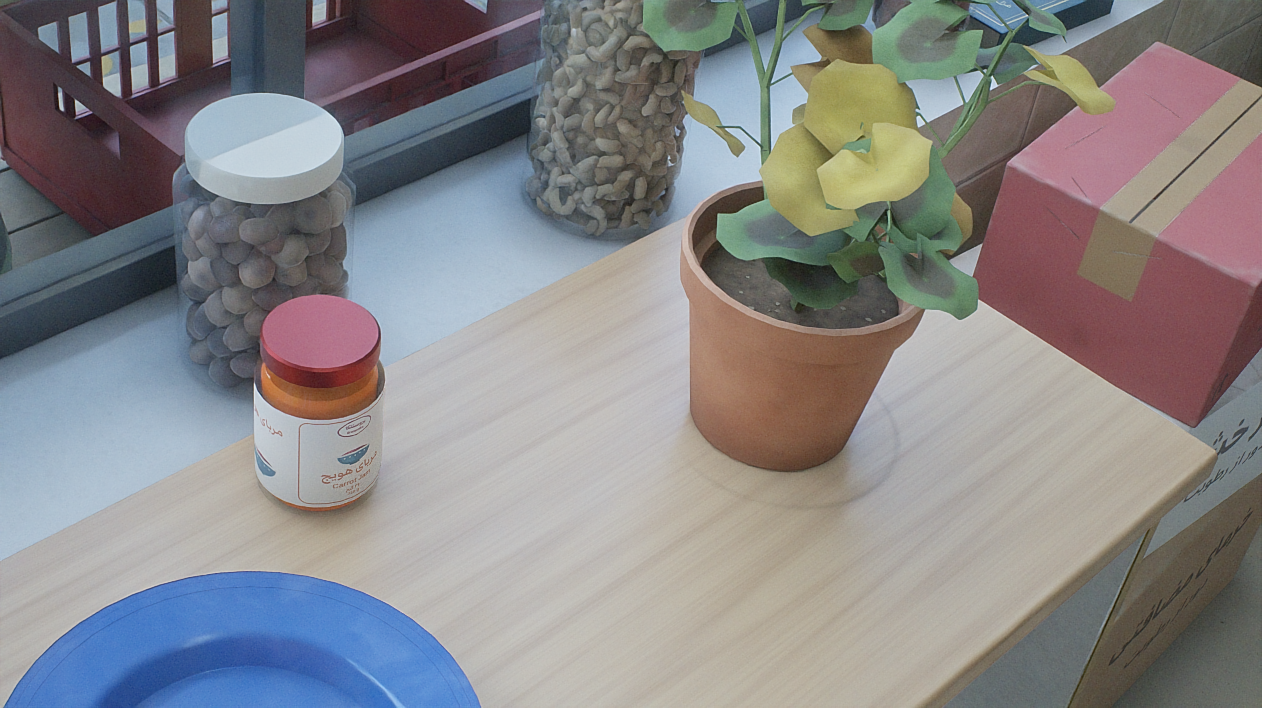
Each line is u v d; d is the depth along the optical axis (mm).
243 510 1011
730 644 980
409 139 1330
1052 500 1103
